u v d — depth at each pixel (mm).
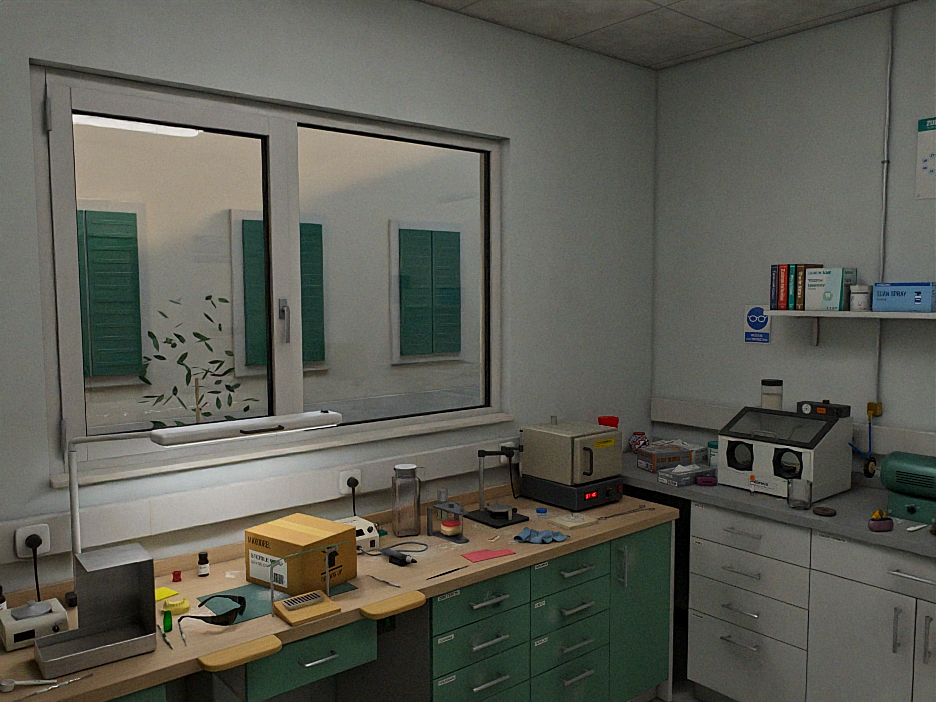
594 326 3657
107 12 2225
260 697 2002
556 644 2723
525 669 2630
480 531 2837
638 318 3865
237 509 2520
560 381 3530
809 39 3245
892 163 3020
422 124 2975
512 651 2585
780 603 2843
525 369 3383
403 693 2503
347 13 2720
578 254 3556
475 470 3170
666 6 2971
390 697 2566
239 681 2010
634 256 3816
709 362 3702
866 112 3085
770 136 3402
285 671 2043
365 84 2784
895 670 2541
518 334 3344
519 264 3322
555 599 2706
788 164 3345
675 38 3349
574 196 3516
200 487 2484
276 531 2326
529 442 3235
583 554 2787
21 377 2141
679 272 3804
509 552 2602
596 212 3618
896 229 3023
